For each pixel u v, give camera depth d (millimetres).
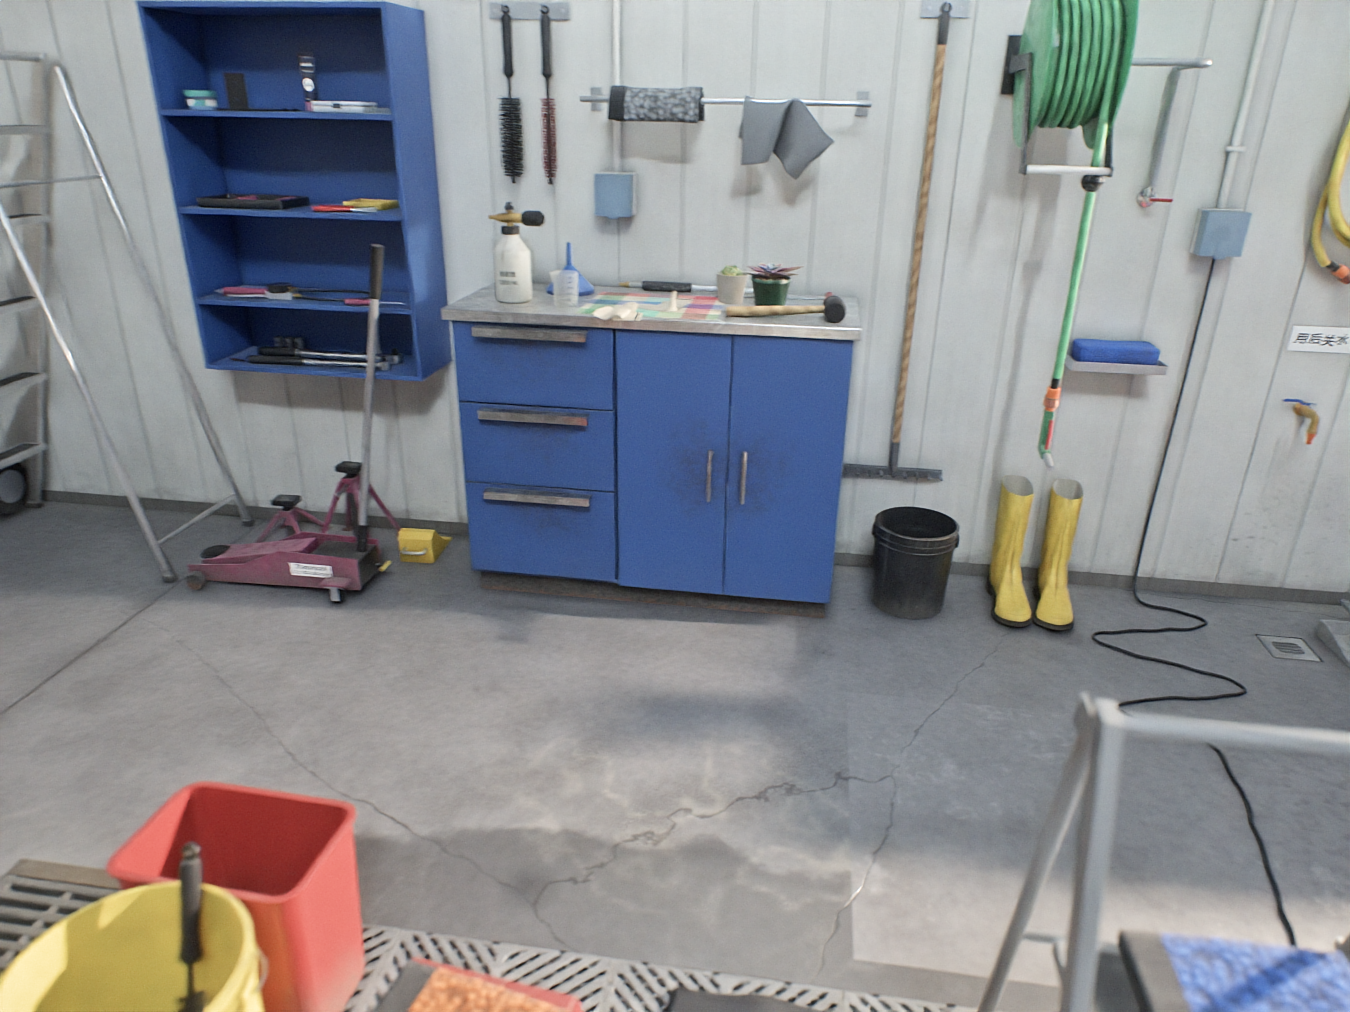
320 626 2685
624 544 2712
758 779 2107
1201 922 1755
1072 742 2249
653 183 2711
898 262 2696
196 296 2794
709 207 2714
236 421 3226
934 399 2837
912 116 2542
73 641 2590
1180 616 2822
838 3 2462
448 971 1311
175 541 3182
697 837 1937
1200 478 2812
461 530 3263
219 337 2916
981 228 2627
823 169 2628
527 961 1652
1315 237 2468
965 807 2033
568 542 2736
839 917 1751
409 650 2576
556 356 2517
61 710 2300
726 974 1633
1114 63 2085
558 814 1992
